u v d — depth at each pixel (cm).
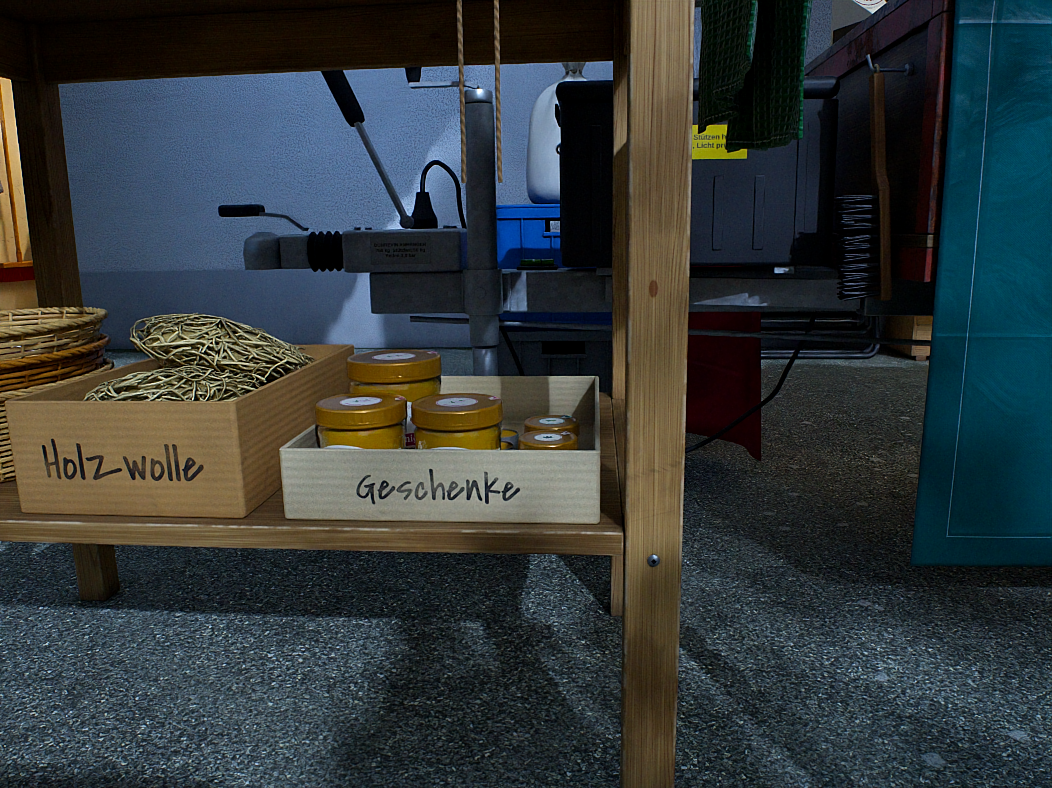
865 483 160.2
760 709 85.1
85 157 353.9
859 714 83.7
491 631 103.1
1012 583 113.7
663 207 50.8
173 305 364.0
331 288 356.7
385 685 90.8
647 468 54.5
